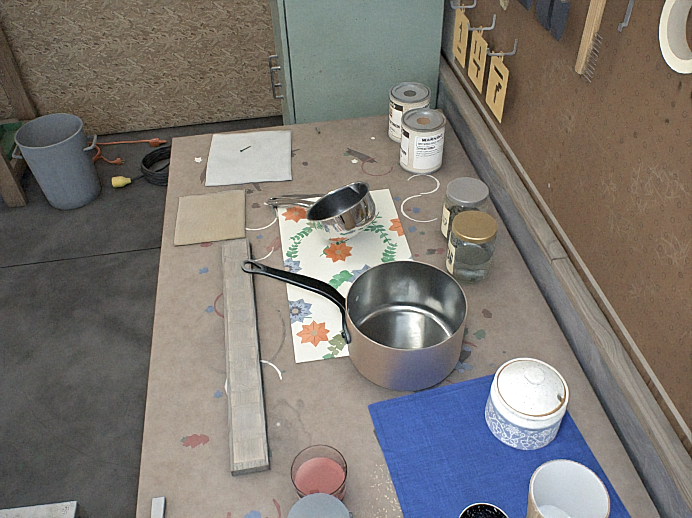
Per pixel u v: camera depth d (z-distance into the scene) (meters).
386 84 1.715
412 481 0.917
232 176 1.507
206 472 0.938
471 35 1.434
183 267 1.277
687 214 0.744
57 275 2.503
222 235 1.345
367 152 1.575
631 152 0.847
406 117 1.459
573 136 1.008
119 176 2.928
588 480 0.811
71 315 2.338
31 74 3.003
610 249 0.937
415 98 1.535
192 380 1.066
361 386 1.048
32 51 2.927
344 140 1.620
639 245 0.857
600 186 0.943
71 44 2.936
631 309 0.908
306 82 1.672
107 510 1.767
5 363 2.174
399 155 1.561
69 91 3.096
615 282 0.935
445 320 1.132
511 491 0.900
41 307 2.373
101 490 1.813
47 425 1.982
